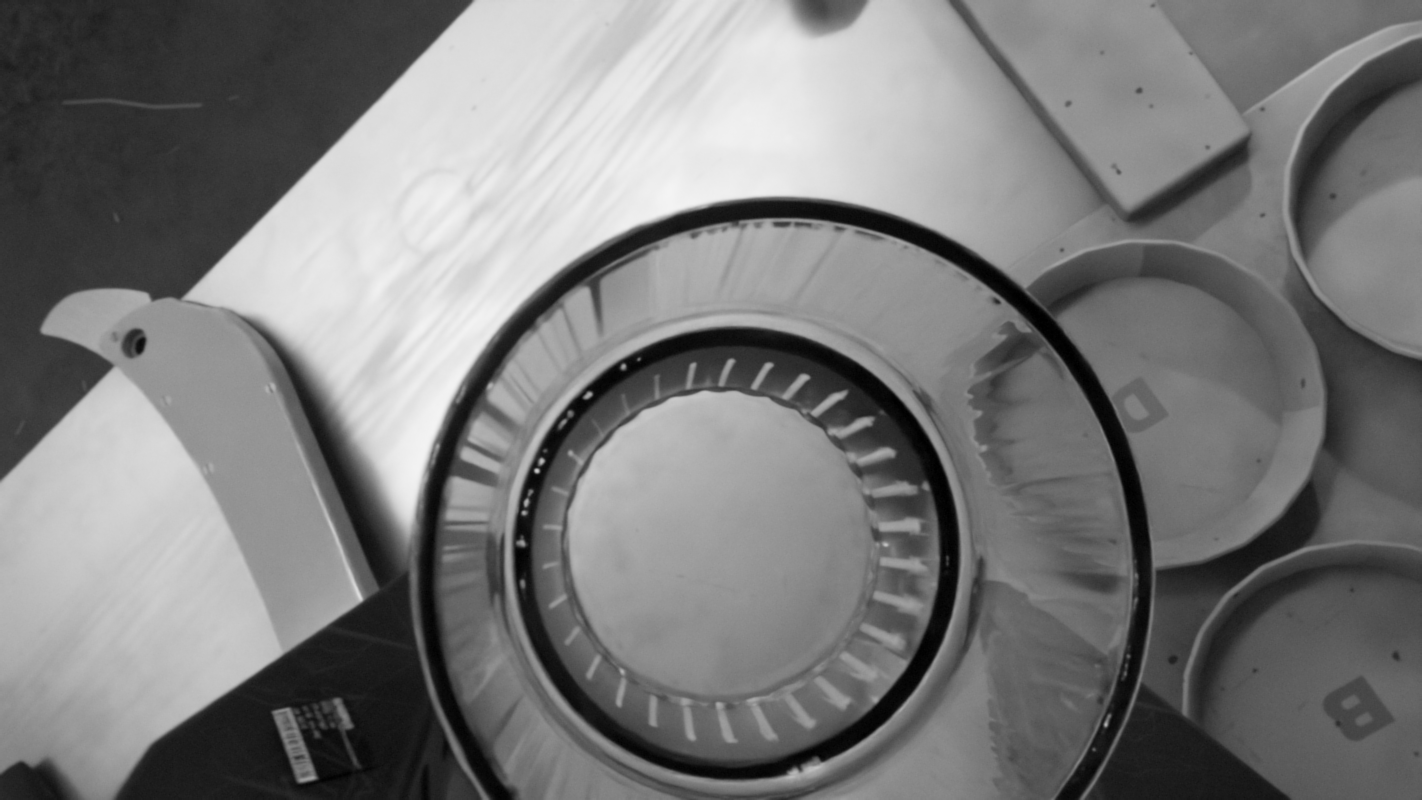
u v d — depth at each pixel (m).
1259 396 0.265
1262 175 0.272
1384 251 0.262
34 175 1.449
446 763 0.142
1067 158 0.285
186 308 0.323
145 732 0.325
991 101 0.290
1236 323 0.268
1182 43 0.271
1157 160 0.269
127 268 1.406
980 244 0.287
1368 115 0.266
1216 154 0.267
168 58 1.423
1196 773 0.136
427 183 0.323
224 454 0.311
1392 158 0.264
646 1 0.313
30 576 0.338
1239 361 0.267
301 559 0.299
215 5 1.415
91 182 1.430
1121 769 0.134
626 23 0.314
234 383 0.314
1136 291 0.273
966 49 0.293
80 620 0.333
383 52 1.359
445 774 0.143
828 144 0.298
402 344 0.319
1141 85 0.272
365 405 0.320
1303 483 0.248
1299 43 0.276
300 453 0.305
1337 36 0.274
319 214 0.329
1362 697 0.254
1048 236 0.284
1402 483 0.259
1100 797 0.129
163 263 1.396
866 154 0.296
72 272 1.423
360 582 0.294
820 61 0.301
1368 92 0.264
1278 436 0.263
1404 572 0.253
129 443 0.335
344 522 0.302
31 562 0.338
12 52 1.474
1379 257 0.262
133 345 0.330
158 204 1.406
